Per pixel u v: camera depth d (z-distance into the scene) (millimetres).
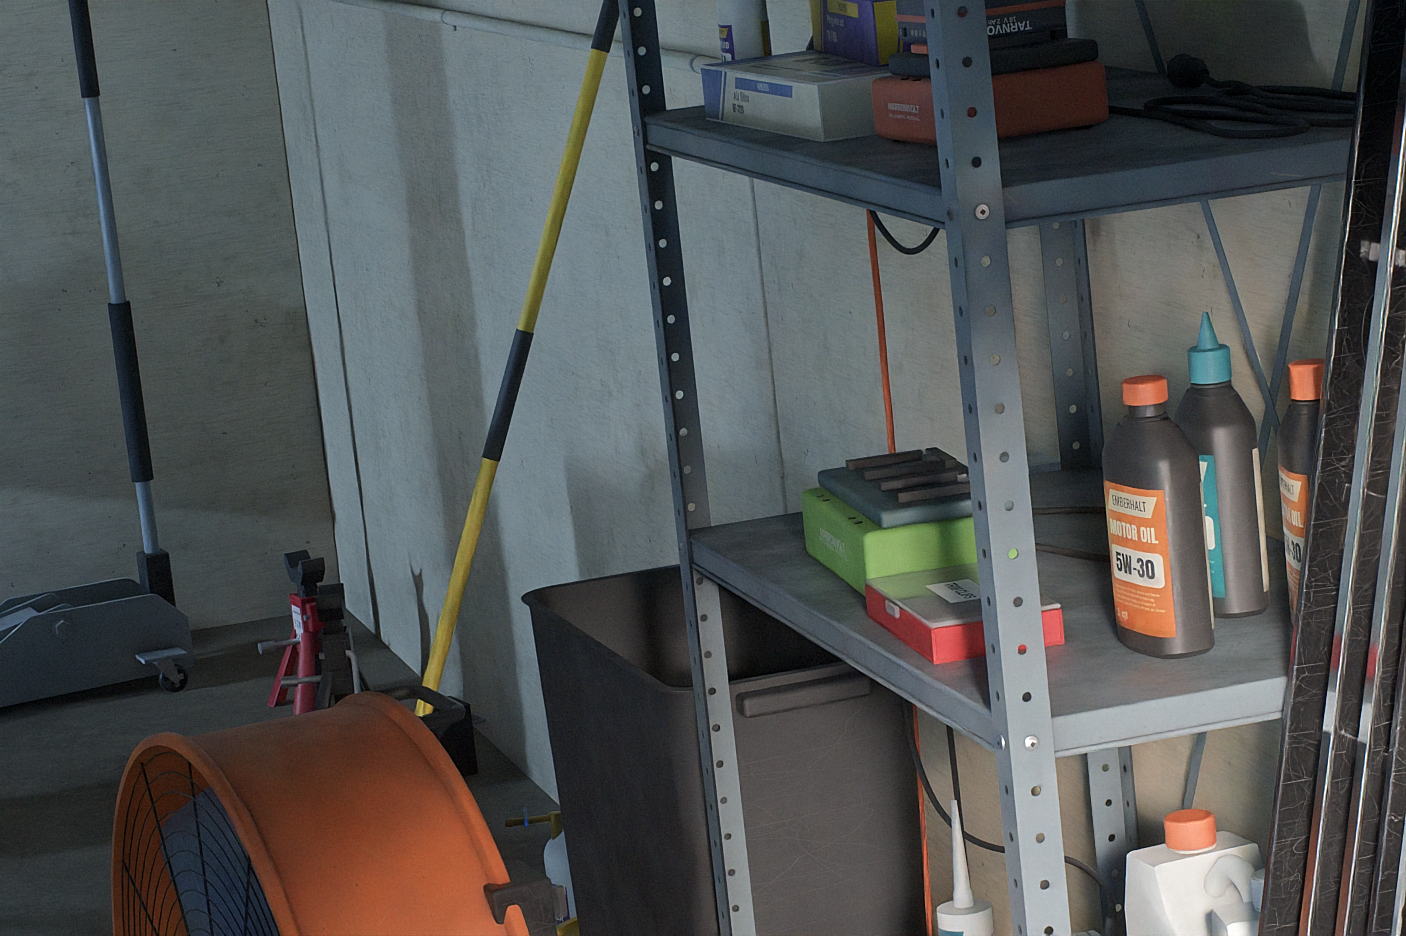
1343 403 3183
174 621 8303
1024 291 4386
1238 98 3498
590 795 4559
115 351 8288
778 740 4184
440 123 7171
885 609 3546
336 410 8648
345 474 8663
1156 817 4244
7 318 8641
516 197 6682
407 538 8087
